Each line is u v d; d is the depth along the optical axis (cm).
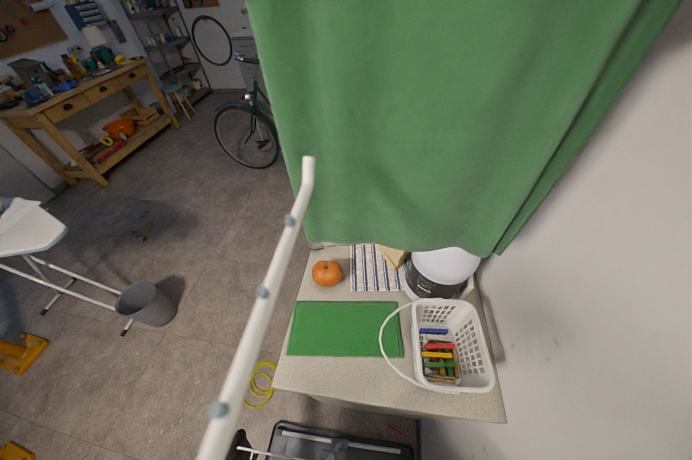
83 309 160.0
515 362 47.8
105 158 250.4
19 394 125.0
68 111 209.7
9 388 126.8
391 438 112.4
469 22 15.4
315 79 20.6
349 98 20.9
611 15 13.8
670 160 23.8
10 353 130.1
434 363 52.7
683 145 22.6
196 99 394.4
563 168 24.0
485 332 59.6
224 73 405.5
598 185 32.9
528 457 40.2
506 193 26.4
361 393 52.1
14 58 199.1
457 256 46.9
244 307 158.9
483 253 34.7
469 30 15.7
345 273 72.3
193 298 164.1
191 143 310.4
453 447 71.9
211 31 357.9
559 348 37.1
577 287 35.0
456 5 14.9
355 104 21.4
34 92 179.1
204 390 127.6
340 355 57.1
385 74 19.6
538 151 21.8
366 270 72.3
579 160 36.6
